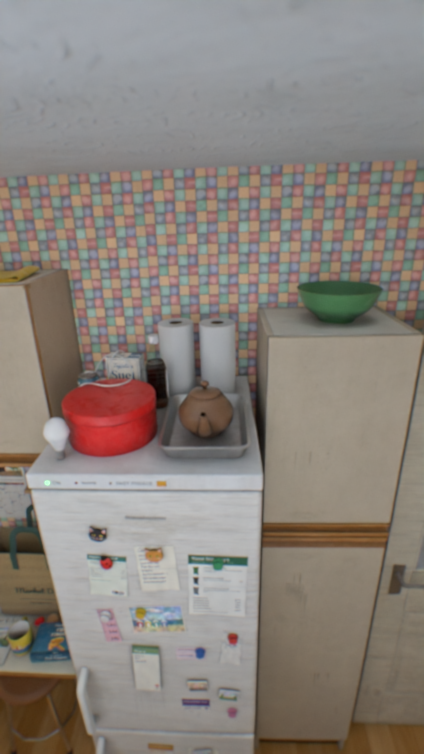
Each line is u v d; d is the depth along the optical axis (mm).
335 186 1215
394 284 1314
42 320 1151
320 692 1572
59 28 281
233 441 1013
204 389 1020
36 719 1906
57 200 1267
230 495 902
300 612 1407
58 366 1259
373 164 1188
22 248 1328
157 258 1319
